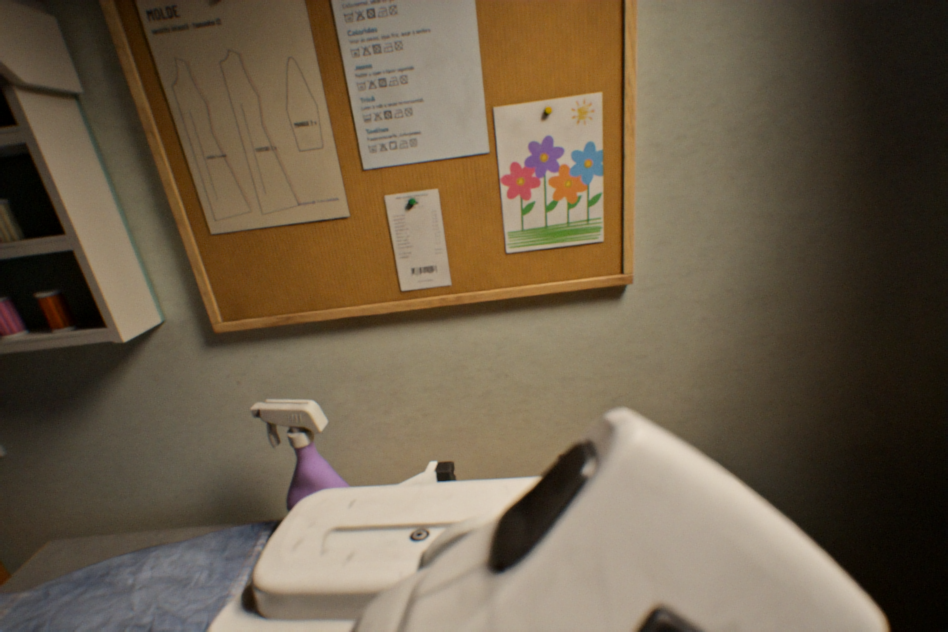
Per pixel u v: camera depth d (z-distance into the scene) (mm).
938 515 757
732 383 671
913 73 522
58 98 510
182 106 530
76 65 528
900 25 505
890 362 656
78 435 716
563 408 689
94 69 529
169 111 533
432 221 575
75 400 693
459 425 702
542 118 530
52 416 703
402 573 149
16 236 550
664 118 542
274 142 543
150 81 522
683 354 654
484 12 494
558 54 508
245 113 532
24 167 561
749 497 86
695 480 84
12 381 682
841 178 564
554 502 91
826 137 547
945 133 544
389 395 684
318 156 548
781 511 757
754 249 598
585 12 493
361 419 700
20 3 478
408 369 668
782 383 670
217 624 155
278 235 585
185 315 640
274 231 583
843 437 703
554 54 508
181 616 576
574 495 86
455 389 679
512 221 574
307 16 496
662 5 501
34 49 473
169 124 538
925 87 527
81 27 514
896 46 512
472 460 726
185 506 766
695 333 642
